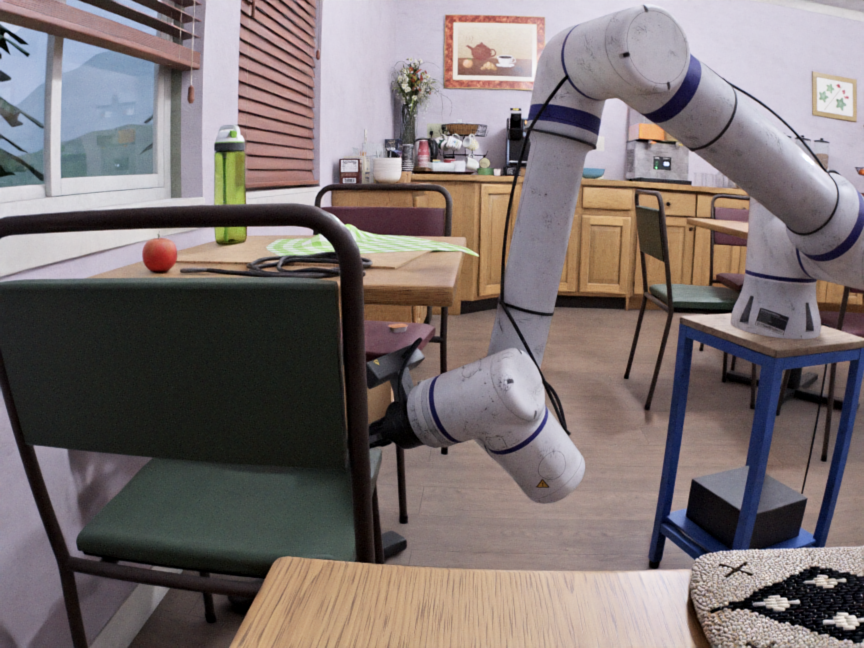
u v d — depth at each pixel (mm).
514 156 4736
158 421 676
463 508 1839
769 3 4551
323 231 593
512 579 248
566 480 909
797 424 2424
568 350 3547
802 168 910
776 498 1319
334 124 3001
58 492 990
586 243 4513
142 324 633
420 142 4534
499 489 1956
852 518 1658
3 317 638
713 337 1282
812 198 932
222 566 782
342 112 3158
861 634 177
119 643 1138
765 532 1285
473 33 4837
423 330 1956
